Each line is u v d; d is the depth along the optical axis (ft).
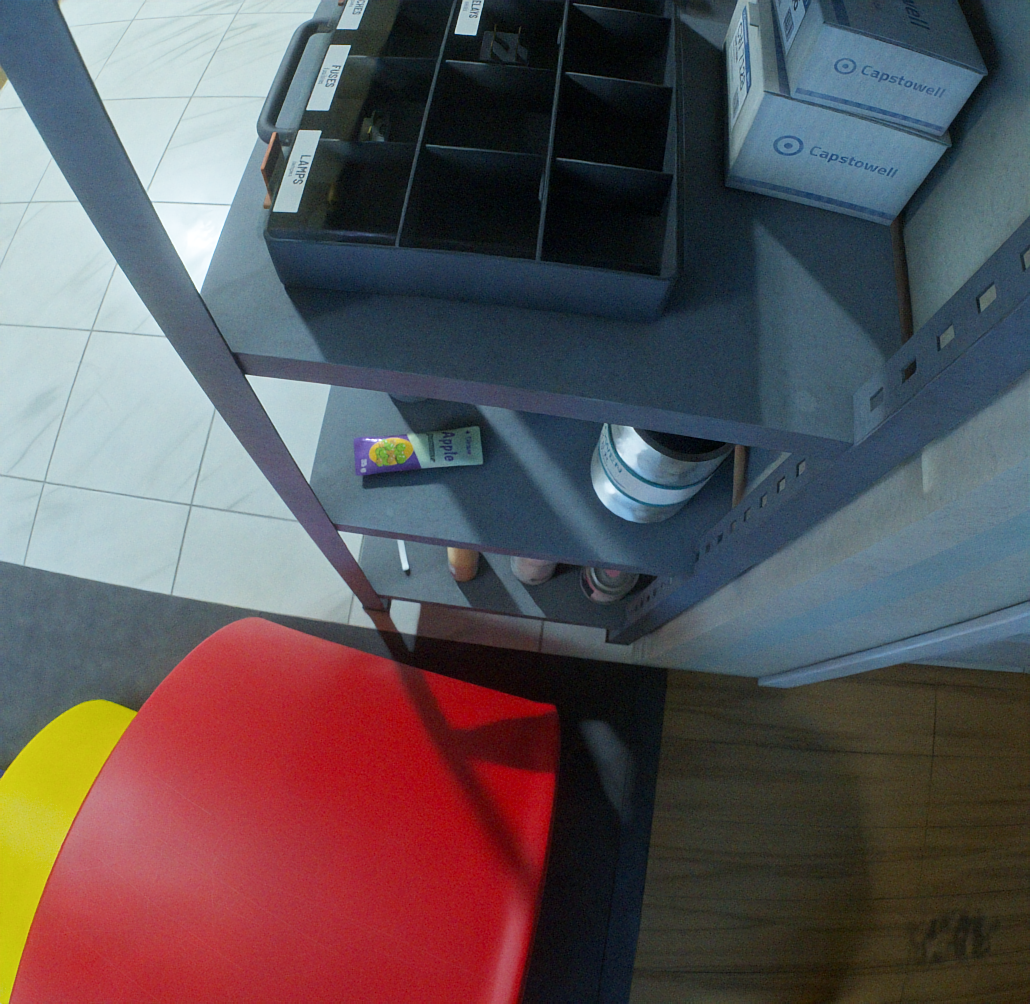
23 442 4.222
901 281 1.657
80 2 5.320
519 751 3.072
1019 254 0.921
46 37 0.631
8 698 3.813
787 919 3.869
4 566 4.012
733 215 1.570
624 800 3.992
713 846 3.958
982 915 3.922
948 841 4.040
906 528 1.544
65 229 4.642
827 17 1.107
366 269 1.362
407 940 2.229
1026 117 1.124
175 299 1.197
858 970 3.803
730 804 4.026
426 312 1.447
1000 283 0.971
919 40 1.119
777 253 1.553
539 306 1.445
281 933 2.151
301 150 1.299
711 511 2.645
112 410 4.326
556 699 4.109
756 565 2.486
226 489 4.260
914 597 2.098
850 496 1.694
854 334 1.517
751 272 1.533
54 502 4.145
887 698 4.248
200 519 4.201
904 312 1.634
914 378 1.226
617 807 3.980
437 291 1.421
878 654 2.882
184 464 4.277
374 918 2.258
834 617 2.470
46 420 4.272
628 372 1.447
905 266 1.639
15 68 0.670
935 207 1.498
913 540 1.613
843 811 4.055
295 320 1.422
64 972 1.885
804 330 1.507
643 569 2.606
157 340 4.469
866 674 4.277
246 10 5.317
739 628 2.833
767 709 4.181
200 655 3.022
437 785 2.750
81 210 4.691
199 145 4.893
